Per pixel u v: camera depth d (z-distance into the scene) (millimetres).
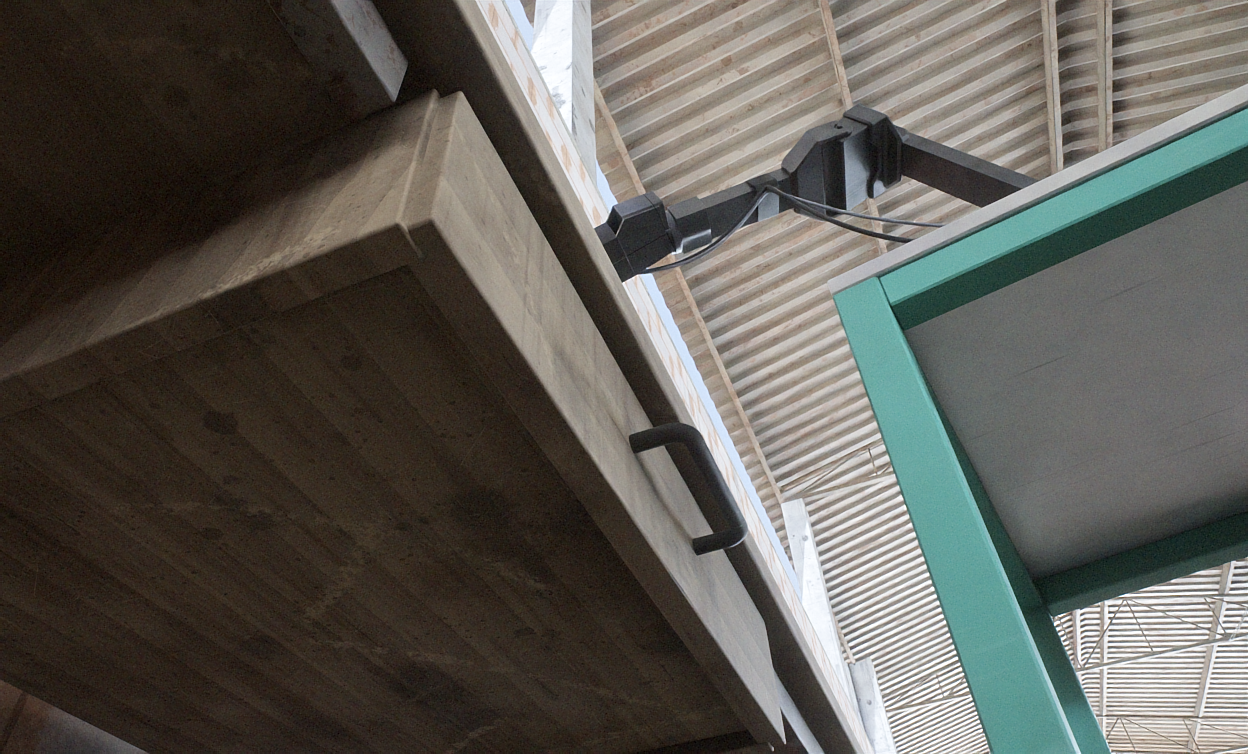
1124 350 596
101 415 405
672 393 583
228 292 343
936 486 424
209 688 601
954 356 593
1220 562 744
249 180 419
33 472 432
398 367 392
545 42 5002
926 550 405
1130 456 681
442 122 387
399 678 601
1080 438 662
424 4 382
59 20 378
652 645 583
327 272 338
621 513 460
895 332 501
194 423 412
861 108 884
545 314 424
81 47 387
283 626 546
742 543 688
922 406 458
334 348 382
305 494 453
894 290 524
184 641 554
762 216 889
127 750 868
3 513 454
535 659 589
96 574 497
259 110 414
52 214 448
